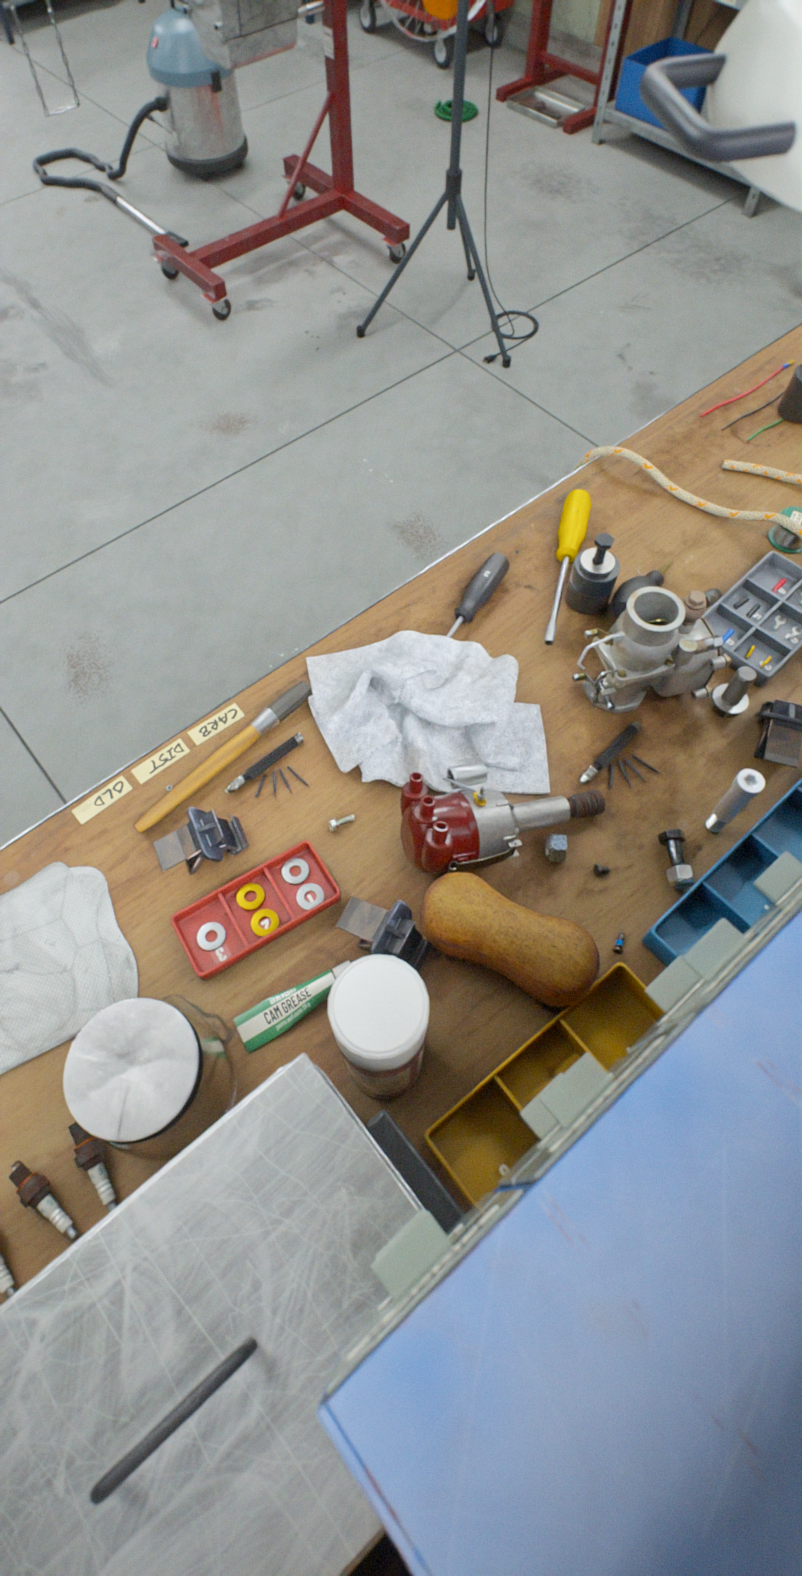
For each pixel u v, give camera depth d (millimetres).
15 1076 647
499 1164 605
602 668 840
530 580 903
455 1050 651
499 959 623
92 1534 348
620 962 653
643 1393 250
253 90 3547
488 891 639
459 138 2162
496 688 778
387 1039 463
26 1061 653
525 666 843
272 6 2202
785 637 850
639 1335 258
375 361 2546
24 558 2145
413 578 908
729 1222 273
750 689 822
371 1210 408
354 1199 411
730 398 1055
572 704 818
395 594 897
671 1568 230
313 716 817
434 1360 256
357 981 481
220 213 3023
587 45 3454
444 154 3218
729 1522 235
